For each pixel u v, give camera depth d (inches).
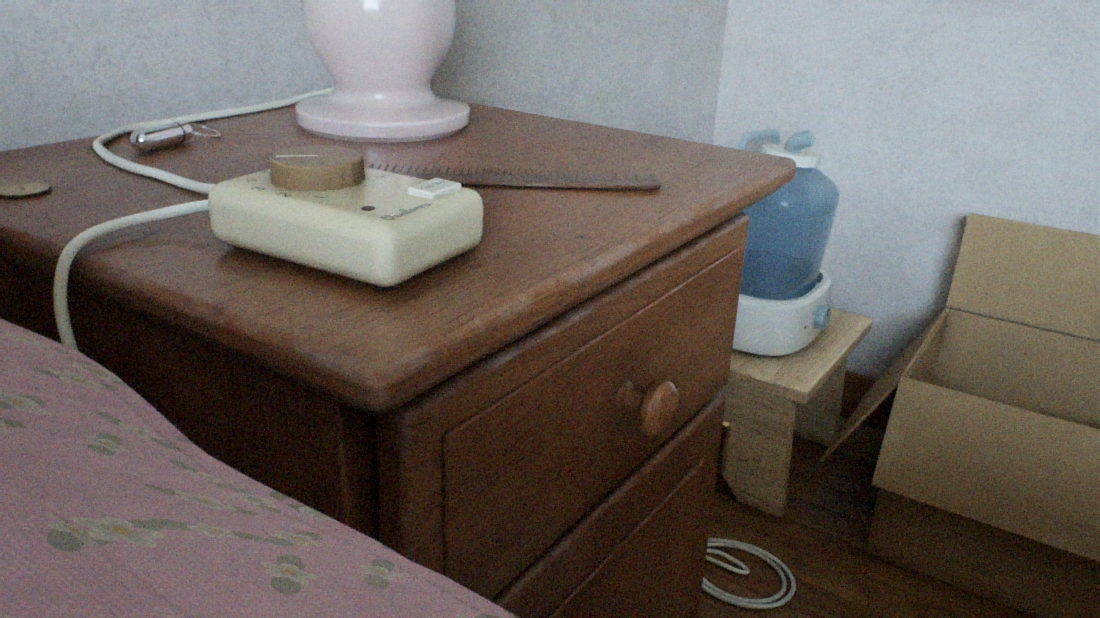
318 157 16.15
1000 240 49.38
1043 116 48.88
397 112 24.95
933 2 50.15
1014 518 40.53
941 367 52.91
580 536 20.70
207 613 5.12
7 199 18.69
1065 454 39.79
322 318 13.84
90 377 10.20
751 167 23.55
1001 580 43.92
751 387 47.24
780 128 57.25
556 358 17.61
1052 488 39.92
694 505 26.62
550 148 24.72
